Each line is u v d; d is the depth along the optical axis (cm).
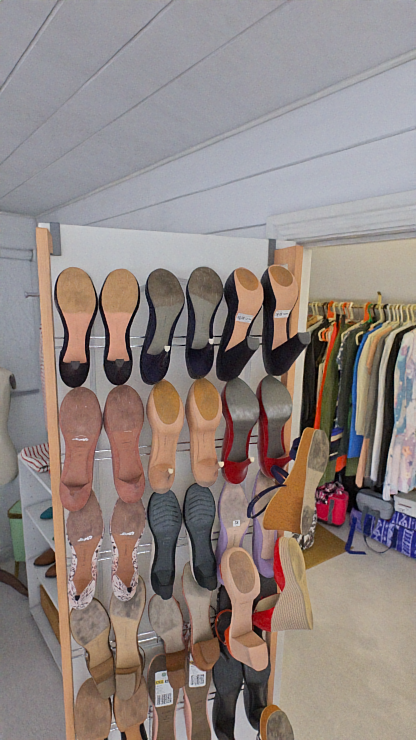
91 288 72.6
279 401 86.6
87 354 76.9
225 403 83.6
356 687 183.4
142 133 115.1
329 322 244.7
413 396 203.2
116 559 83.4
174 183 135.2
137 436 79.0
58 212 215.9
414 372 199.5
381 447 209.6
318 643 206.4
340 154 88.4
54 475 78.8
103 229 82.9
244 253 93.5
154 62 79.9
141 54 77.4
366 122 83.2
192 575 95.3
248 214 111.2
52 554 210.8
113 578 84.0
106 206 173.7
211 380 97.4
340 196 89.5
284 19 66.8
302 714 170.9
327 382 225.4
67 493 74.3
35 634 208.0
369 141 83.5
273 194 103.8
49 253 72.4
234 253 92.7
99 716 87.3
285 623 89.5
